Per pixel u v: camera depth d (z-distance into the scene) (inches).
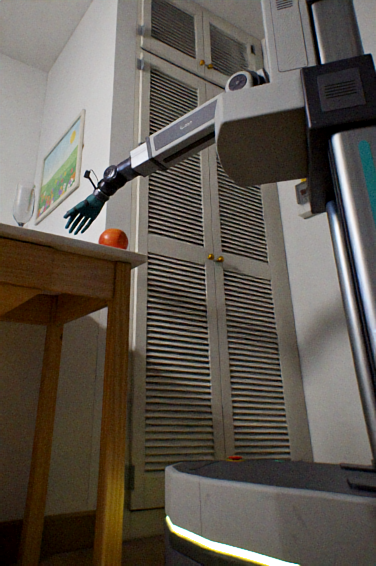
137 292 71.44
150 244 76.24
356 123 37.76
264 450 74.41
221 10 112.80
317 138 39.76
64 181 96.17
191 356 73.20
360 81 38.66
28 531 49.92
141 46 93.58
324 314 84.97
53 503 55.63
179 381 70.23
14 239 41.93
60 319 57.87
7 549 51.51
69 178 93.84
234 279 84.31
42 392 55.79
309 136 39.67
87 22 110.42
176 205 86.88
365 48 91.91
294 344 87.93
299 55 42.94
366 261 33.50
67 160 97.84
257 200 96.59
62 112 110.96
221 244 85.66
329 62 40.50
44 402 55.08
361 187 35.82
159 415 66.31
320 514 25.80
